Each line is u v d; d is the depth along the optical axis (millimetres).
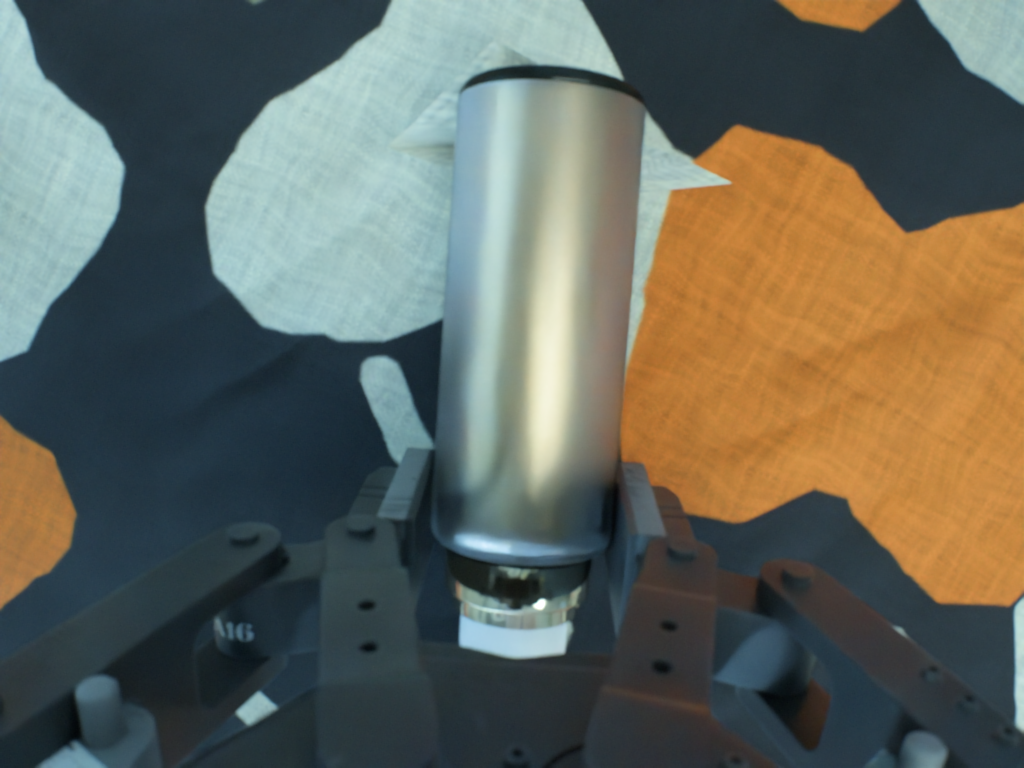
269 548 122
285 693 189
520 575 149
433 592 186
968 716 92
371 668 89
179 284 180
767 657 123
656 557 128
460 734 87
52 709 85
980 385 180
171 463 184
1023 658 187
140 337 181
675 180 173
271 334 181
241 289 180
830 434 182
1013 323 179
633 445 182
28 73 175
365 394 182
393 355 181
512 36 171
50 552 186
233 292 180
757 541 184
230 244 179
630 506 148
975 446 182
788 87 174
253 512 185
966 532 184
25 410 183
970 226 177
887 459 182
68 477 185
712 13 173
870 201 176
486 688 95
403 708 79
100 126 177
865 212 177
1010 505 183
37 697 85
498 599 150
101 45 175
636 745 76
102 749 88
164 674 102
